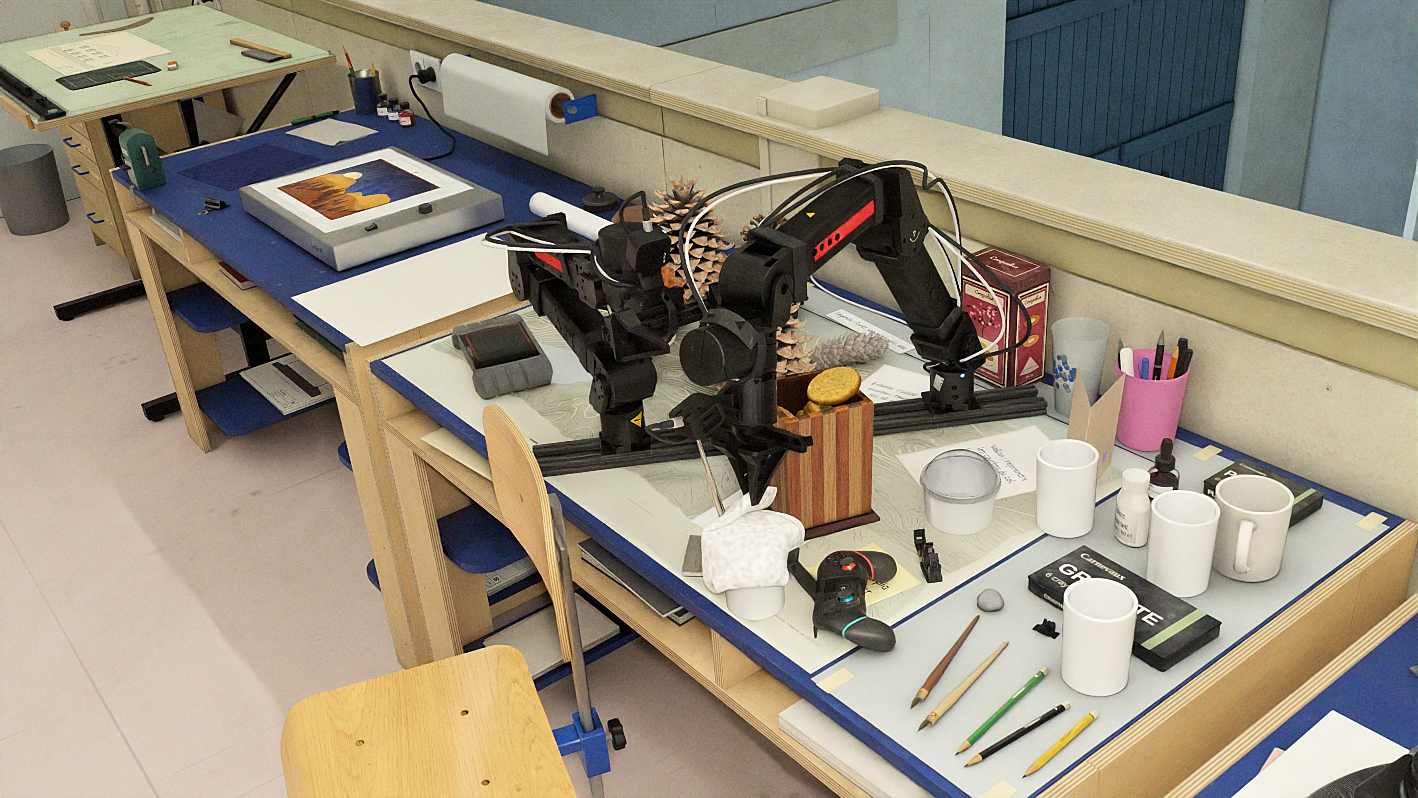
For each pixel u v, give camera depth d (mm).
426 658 2585
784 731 1508
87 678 2736
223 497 3325
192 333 3507
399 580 2494
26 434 3704
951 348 1768
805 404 1699
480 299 2385
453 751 1724
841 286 2314
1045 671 1399
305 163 3170
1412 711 1318
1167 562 1482
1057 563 1539
